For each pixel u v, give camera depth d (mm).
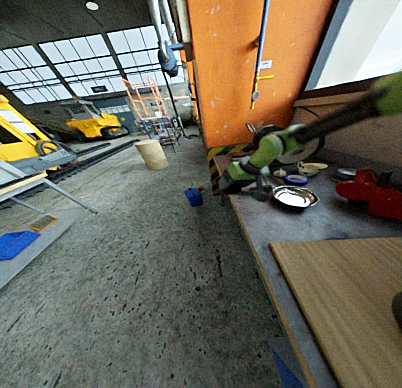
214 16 642
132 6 8090
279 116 1029
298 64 796
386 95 104
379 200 366
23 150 2925
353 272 259
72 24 8497
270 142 200
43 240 1239
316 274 263
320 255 294
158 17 3291
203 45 715
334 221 387
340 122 138
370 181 373
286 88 888
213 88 867
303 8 637
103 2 7930
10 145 2738
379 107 110
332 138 757
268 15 648
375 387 156
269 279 277
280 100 942
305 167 601
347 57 784
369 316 206
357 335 191
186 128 11612
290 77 843
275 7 631
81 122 8849
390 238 310
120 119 12995
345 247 303
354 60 796
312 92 816
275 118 1039
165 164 3044
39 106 11901
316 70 797
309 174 606
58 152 3172
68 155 3397
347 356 177
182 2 616
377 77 525
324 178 598
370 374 164
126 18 8423
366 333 192
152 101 12050
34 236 1256
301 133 165
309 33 701
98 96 11548
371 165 562
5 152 2651
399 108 106
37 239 1259
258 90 888
